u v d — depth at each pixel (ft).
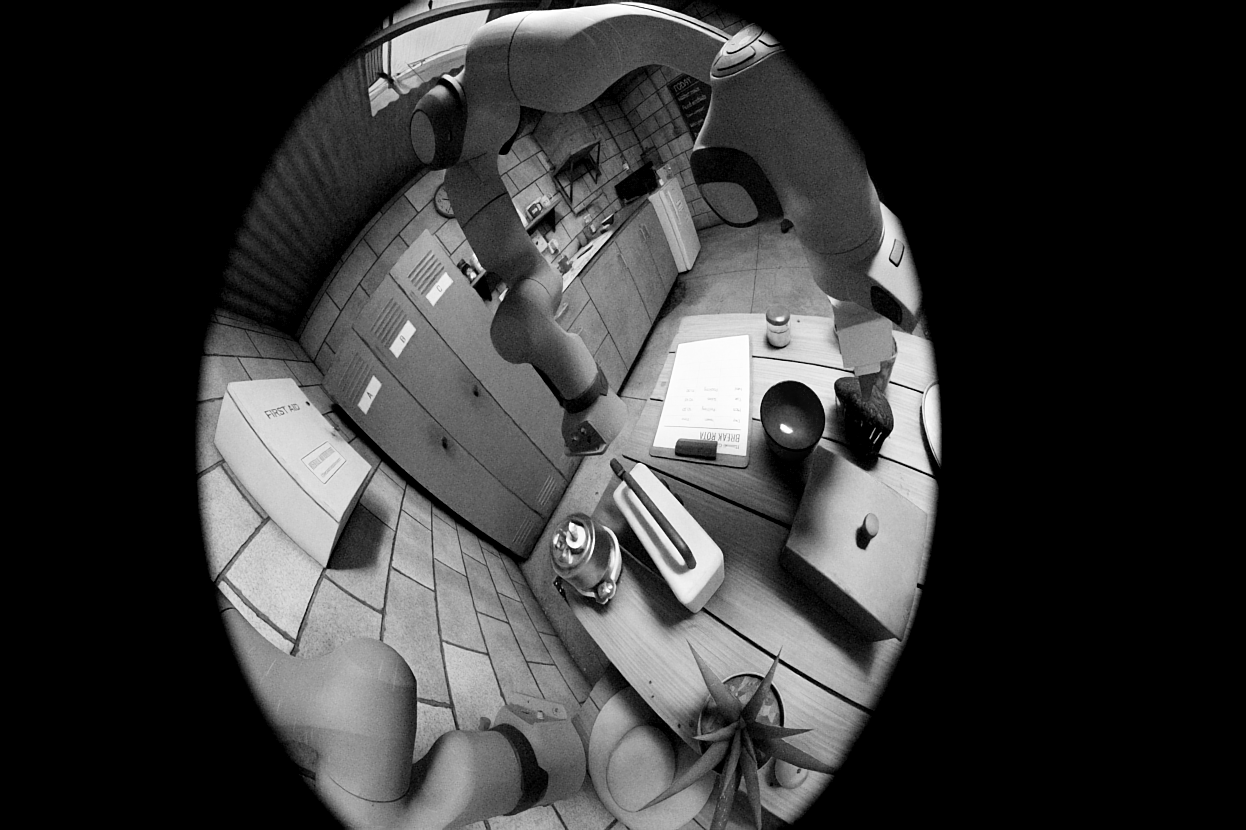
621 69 0.354
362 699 0.296
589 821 0.789
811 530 0.517
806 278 3.168
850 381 0.527
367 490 2.423
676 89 3.923
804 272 3.259
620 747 1.062
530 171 4.746
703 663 0.409
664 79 3.837
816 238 0.235
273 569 0.561
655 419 1.713
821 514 0.504
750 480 0.998
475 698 1.447
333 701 0.230
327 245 2.195
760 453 1.012
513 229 1.076
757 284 4.381
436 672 1.376
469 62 0.322
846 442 0.606
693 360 1.695
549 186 5.174
